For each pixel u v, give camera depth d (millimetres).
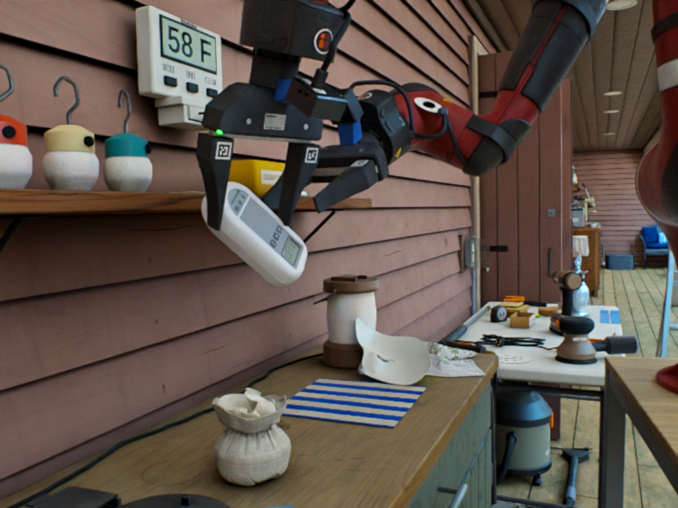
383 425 841
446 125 819
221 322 1039
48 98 714
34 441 696
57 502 572
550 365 1722
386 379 1059
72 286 745
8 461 663
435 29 2346
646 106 6363
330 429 836
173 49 851
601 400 1663
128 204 616
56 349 726
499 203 3018
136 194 626
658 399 830
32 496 636
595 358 1743
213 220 609
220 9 1041
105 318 804
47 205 524
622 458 1060
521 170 2956
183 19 938
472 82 2948
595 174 11523
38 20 697
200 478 687
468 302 2949
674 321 5913
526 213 2961
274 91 584
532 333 2168
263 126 589
